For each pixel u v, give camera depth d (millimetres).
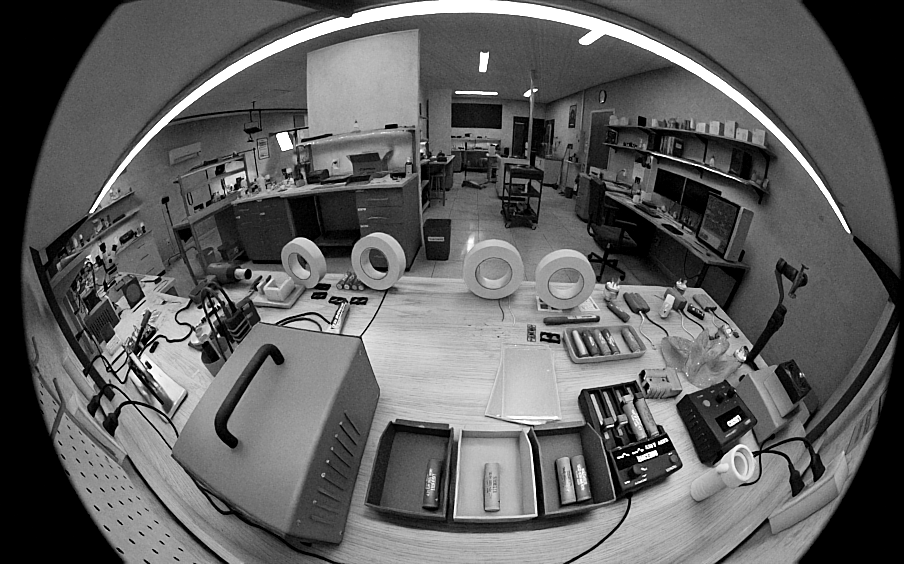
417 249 2806
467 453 289
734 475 112
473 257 541
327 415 203
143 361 269
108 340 287
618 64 2287
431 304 577
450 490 246
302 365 249
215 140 3390
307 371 243
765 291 1039
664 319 517
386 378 398
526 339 484
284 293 543
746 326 1231
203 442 132
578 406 348
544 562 154
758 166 964
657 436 243
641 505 188
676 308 538
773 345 886
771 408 176
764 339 293
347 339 292
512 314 547
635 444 242
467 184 5942
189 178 2957
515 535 190
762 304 1066
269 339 277
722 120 1231
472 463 277
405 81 1993
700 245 1465
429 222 2715
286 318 503
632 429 272
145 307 520
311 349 272
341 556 149
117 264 1288
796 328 665
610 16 56
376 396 341
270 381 222
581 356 421
